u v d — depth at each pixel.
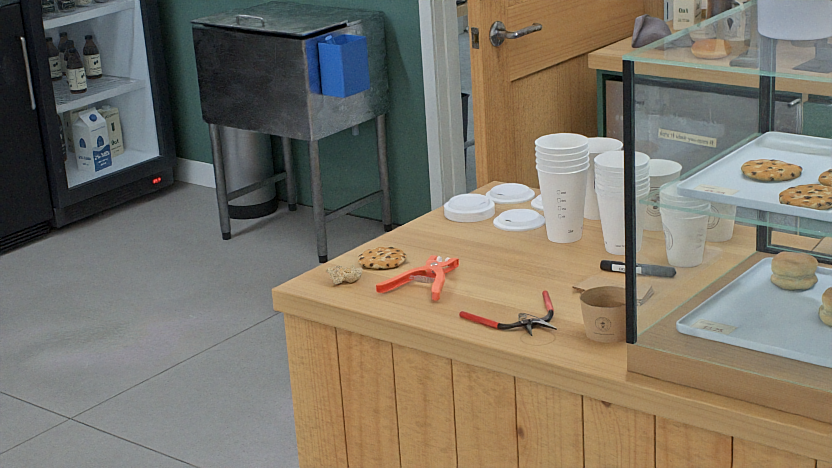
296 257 5.121
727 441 1.972
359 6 5.146
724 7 3.893
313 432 2.512
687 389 1.990
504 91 3.825
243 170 5.470
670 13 4.363
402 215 5.333
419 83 5.084
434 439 2.329
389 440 2.397
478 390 2.234
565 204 2.513
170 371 4.292
